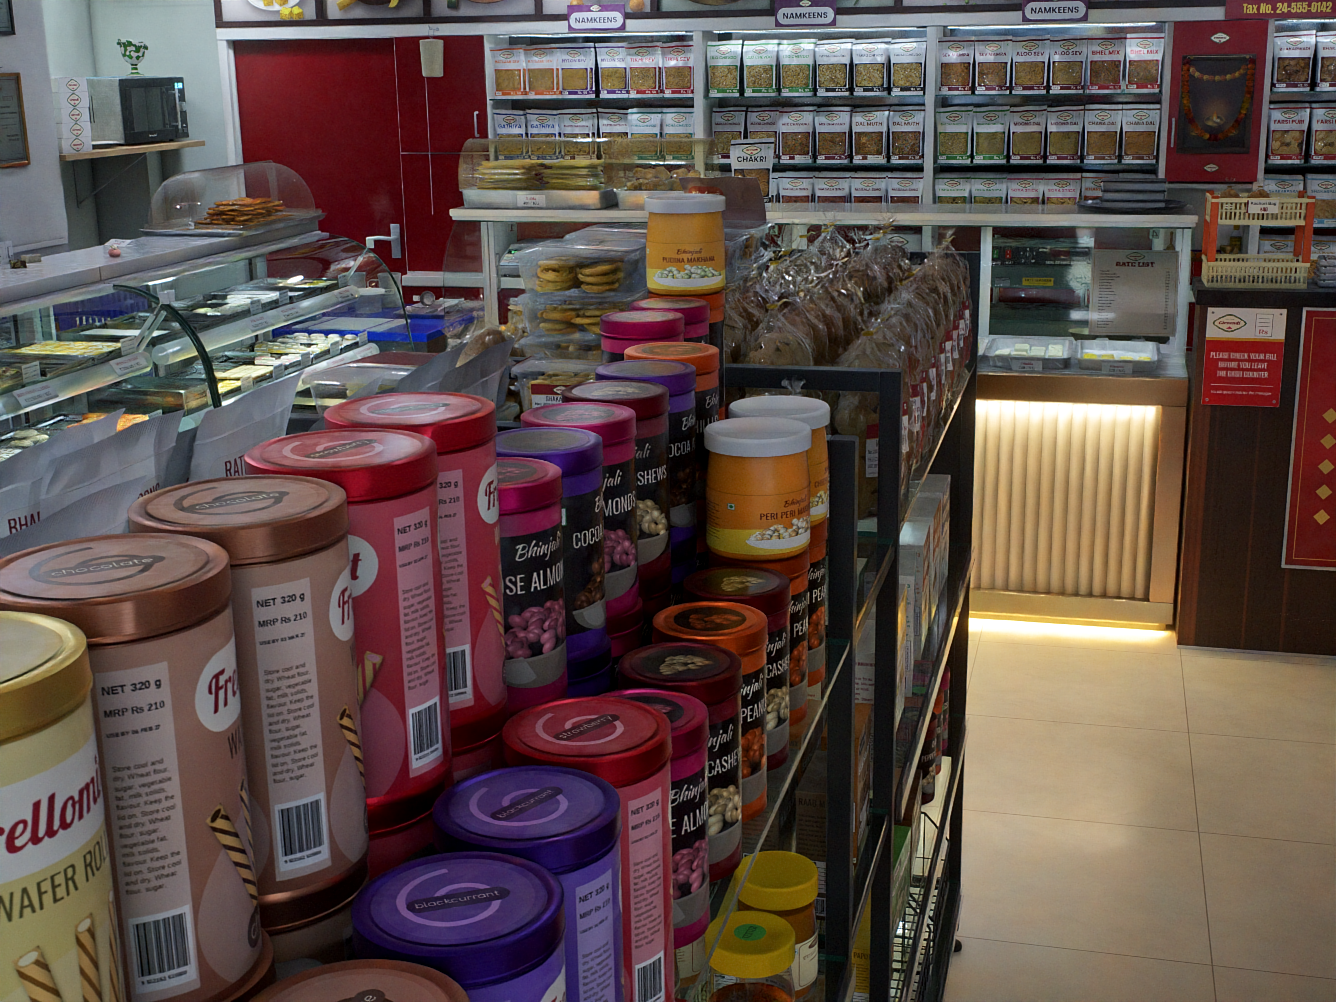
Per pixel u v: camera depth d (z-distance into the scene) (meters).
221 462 1.353
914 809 2.584
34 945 0.562
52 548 0.696
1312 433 4.778
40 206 6.576
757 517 1.363
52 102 6.617
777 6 6.672
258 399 1.398
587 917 0.845
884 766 2.041
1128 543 5.153
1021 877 3.673
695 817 1.060
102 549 0.692
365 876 0.819
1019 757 4.293
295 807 0.761
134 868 0.653
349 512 0.824
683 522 1.422
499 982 0.734
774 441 1.347
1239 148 6.351
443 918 0.753
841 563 1.613
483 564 0.959
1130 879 3.656
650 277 1.847
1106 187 5.134
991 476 5.207
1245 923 3.465
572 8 6.882
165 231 4.979
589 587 1.160
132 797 0.646
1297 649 4.953
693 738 1.043
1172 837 3.846
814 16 6.646
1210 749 4.322
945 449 3.129
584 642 1.165
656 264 1.832
